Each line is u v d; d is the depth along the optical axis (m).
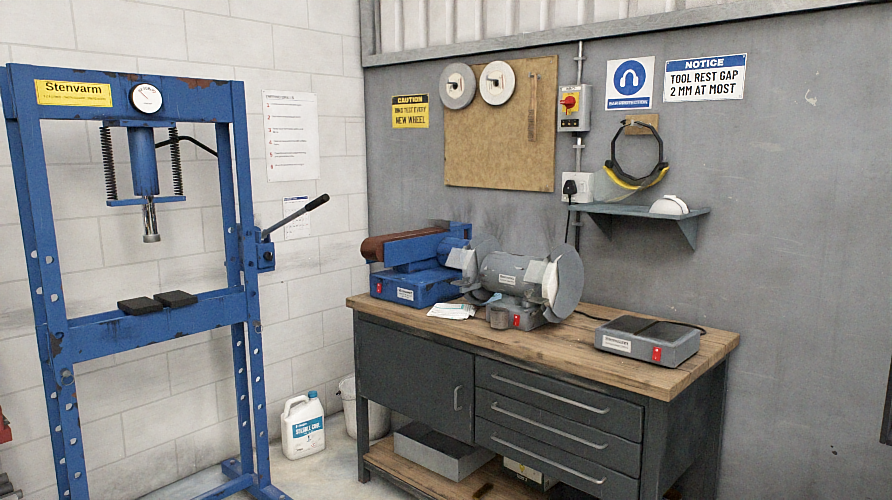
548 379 1.829
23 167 1.845
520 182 2.528
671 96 2.068
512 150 2.532
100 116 1.876
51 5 2.073
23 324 2.129
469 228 2.681
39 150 1.756
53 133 2.122
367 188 3.229
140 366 2.449
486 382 2.003
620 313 2.225
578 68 2.271
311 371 3.103
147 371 2.473
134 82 1.936
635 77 2.143
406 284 2.310
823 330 1.865
